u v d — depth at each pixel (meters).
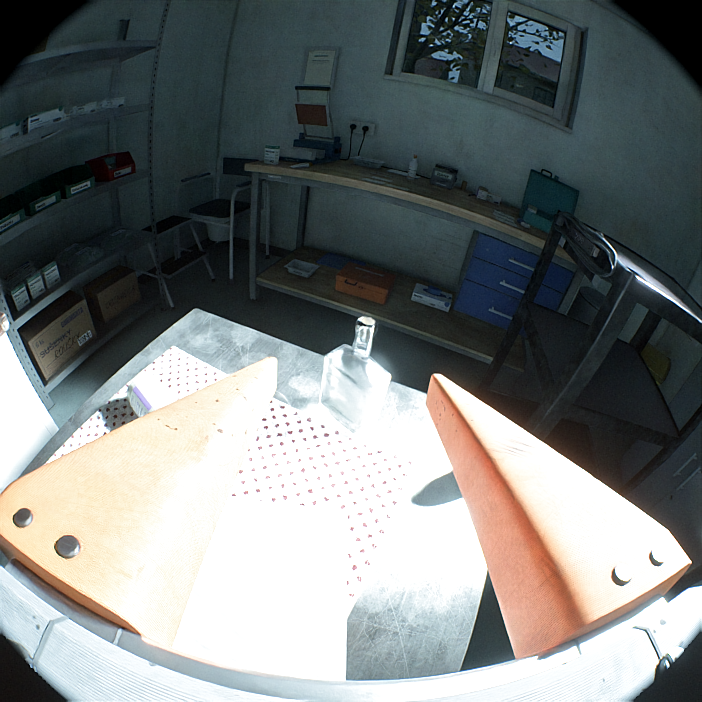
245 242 2.632
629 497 1.200
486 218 1.262
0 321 0.477
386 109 1.659
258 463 0.379
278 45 1.509
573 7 0.660
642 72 0.730
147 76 1.173
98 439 0.056
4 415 0.521
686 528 0.655
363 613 0.264
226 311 1.947
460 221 1.350
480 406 0.099
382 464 0.406
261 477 0.366
